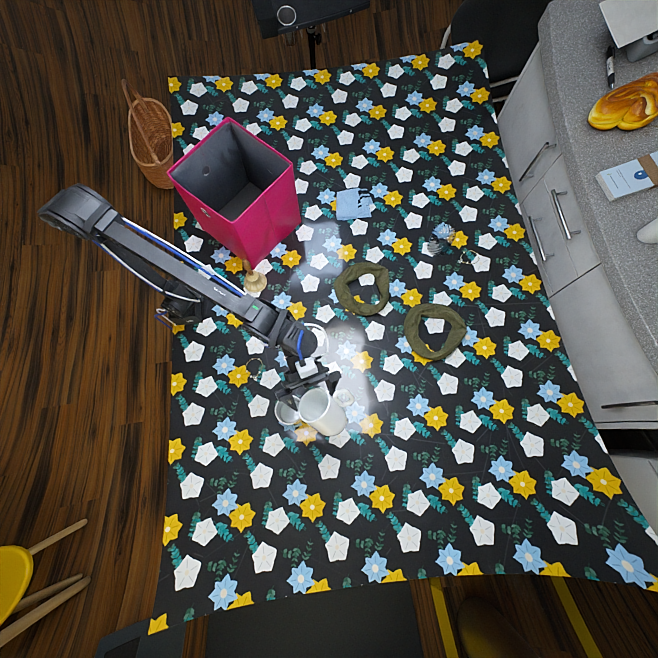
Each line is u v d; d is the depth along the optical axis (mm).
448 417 1141
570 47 1364
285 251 1332
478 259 1304
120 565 1707
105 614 1666
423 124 1498
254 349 1218
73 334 2040
